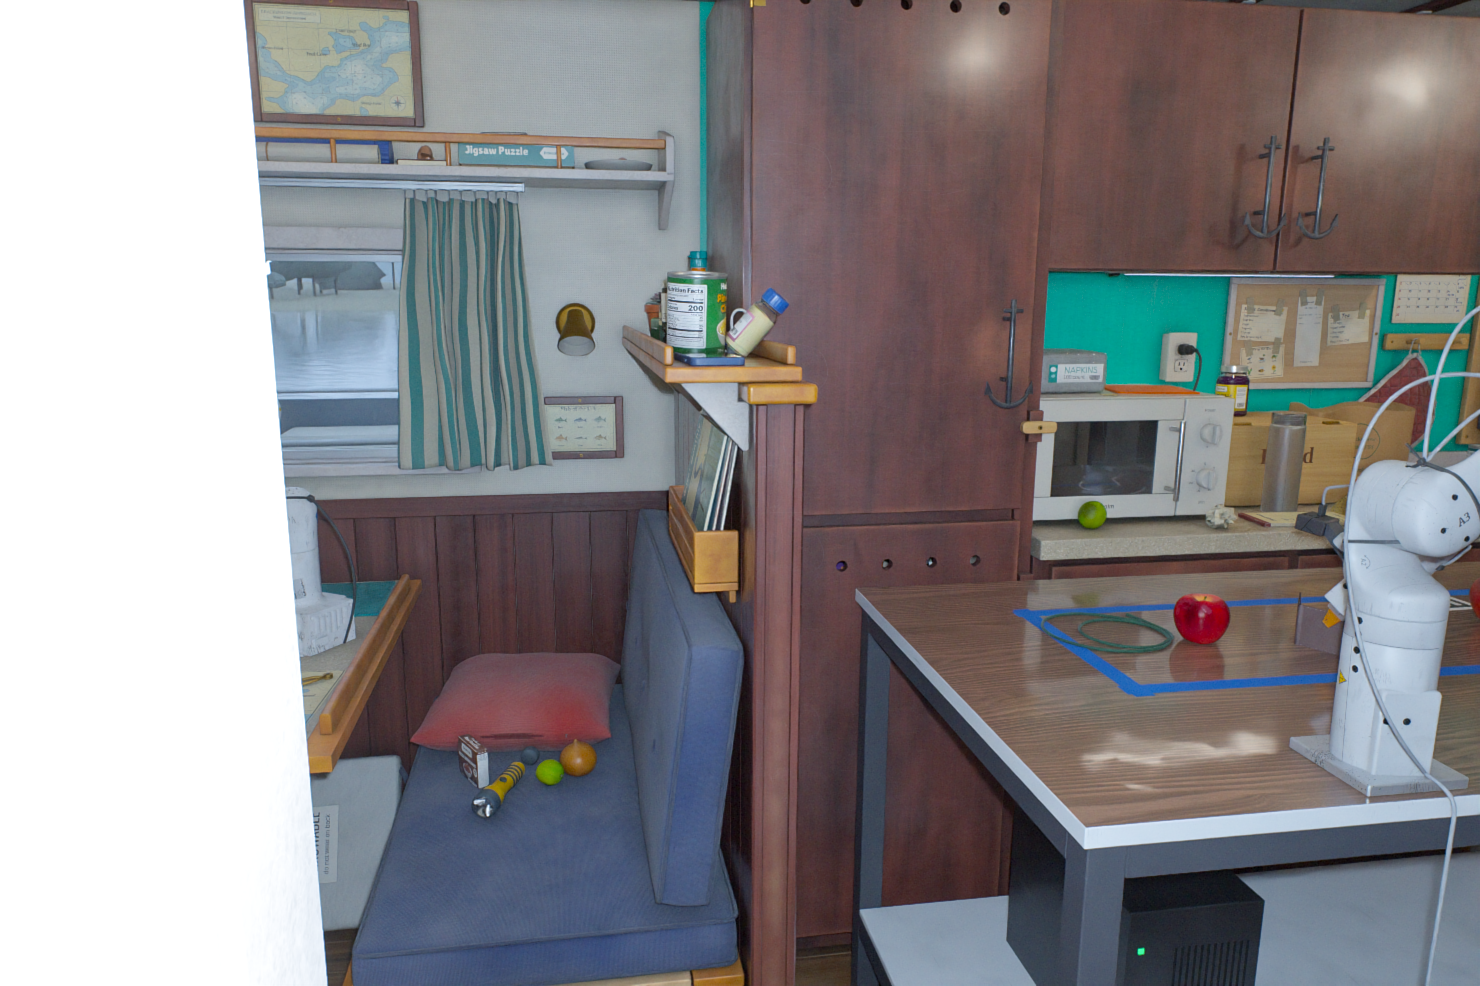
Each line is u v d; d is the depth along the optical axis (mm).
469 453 2112
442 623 2259
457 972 1397
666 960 1447
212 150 213
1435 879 1973
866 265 1767
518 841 1647
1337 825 1034
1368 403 2507
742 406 1298
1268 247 2052
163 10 189
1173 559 2004
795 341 1772
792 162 1711
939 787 1996
